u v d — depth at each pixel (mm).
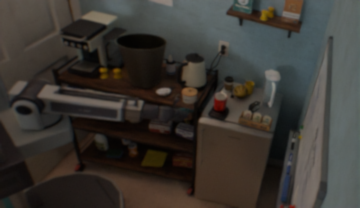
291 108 2451
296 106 2434
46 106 1428
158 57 1943
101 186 2093
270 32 2093
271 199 2566
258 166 2106
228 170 2164
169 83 2120
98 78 2013
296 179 1400
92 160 2373
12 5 1763
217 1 2011
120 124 2258
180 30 2163
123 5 2105
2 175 1289
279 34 2093
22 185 1373
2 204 1379
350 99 738
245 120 1955
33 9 1889
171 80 2150
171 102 1976
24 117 1394
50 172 2375
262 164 2090
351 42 922
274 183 2697
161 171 2402
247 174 2167
